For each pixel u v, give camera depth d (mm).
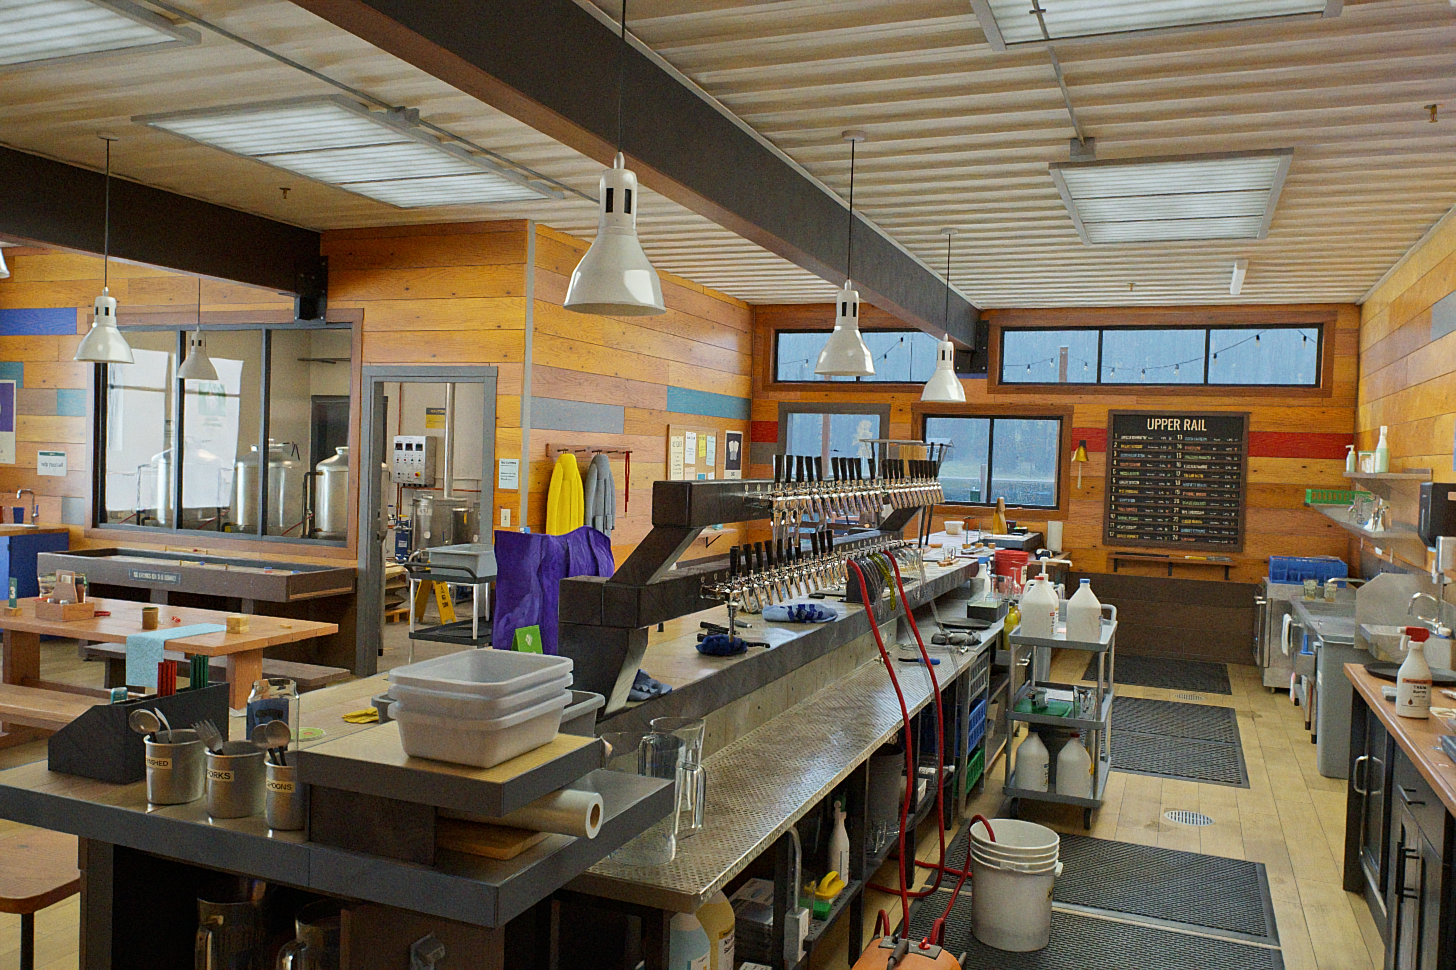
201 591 7815
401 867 1705
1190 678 9113
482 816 1833
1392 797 3711
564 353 8122
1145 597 10212
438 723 1694
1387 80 4128
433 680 1697
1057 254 7829
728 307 10934
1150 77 4180
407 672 1792
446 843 1782
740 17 3770
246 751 1981
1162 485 10119
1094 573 10374
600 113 3815
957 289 9418
